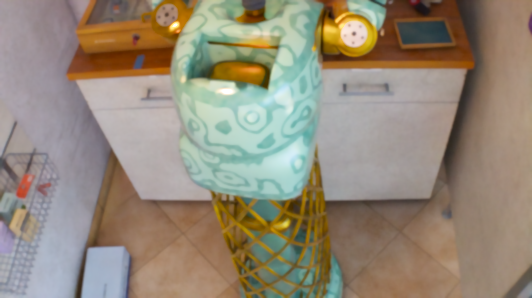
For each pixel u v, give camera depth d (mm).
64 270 1867
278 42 840
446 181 2166
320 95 895
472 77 1622
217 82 783
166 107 1646
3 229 1347
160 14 972
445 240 1999
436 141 1703
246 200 1140
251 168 880
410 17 1498
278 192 935
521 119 1185
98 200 2204
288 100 802
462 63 1372
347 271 1971
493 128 1416
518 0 1152
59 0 1837
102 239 2166
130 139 1801
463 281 1723
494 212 1404
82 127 2072
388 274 1942
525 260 1141
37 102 1706
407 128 1657
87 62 1527
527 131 1146
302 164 903
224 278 2006
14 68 1550
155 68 1471
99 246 2146
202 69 892
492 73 1406
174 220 2192
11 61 1531
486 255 1467
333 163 1846
